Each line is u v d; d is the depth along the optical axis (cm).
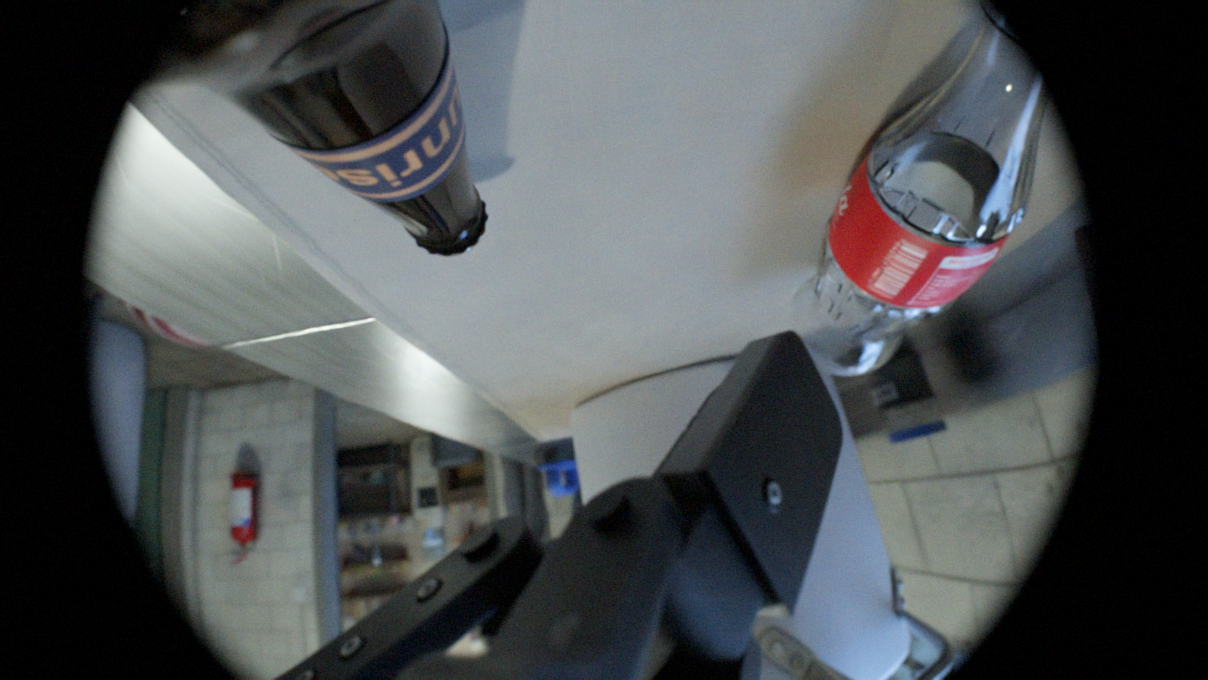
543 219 14.5
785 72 10.4
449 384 31.0
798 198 16.0
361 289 16.6
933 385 55.2
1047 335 37.3
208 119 8.6
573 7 8.2
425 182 7.5
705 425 5.4
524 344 25.5
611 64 9.5
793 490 5.5
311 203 11.8
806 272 22.8
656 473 5.8
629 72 9.8
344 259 14.6
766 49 9.7
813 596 30.0
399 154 6.4
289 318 18.0
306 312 17.8
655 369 37.0
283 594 219.2
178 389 248.7
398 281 16.6
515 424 50.6
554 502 236.6
